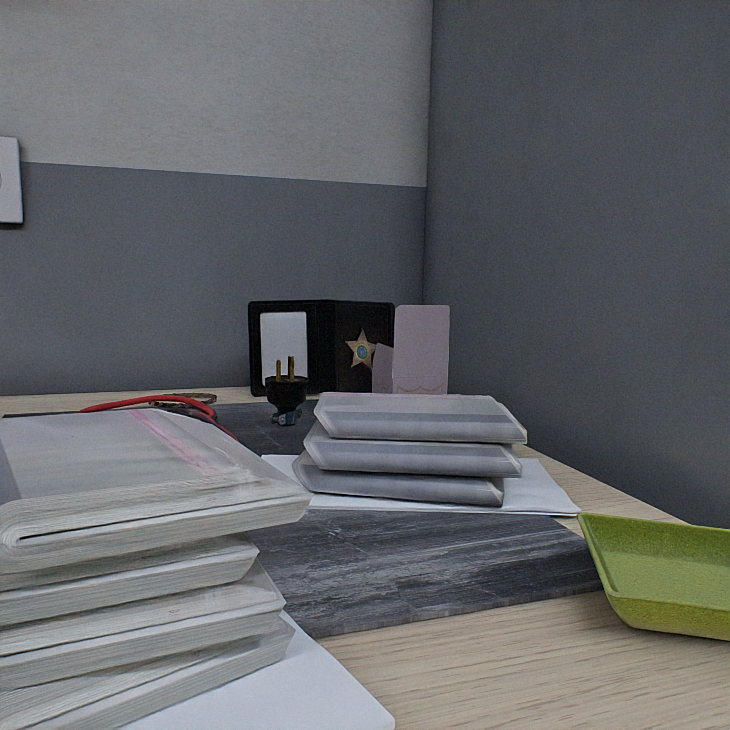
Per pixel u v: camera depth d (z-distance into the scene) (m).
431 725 0.221
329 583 0.309
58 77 0.686
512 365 0.658
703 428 0.441
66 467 0.226
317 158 0.786
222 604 0.220
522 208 0.633
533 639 0.273
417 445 0.404
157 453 0.248
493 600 0.297
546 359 0.604
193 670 0.215
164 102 0.723
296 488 0.237
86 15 0.686
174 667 0.214
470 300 0.735
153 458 0.242
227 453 0.260
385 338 0.689
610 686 0.243
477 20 0.702
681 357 0.457
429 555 0.341
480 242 0.710
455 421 0.406
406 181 0.827
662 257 0.470
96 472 0.223
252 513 0.222
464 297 0.748
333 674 0.227
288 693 0.218
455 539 0.362
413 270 0.848
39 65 0.679
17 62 0.672
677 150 0.454
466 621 0.285
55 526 0.194
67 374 0.732
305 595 0.298
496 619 0.287
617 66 0.507
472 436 0.404
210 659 0.221
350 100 0.789
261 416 0.632
